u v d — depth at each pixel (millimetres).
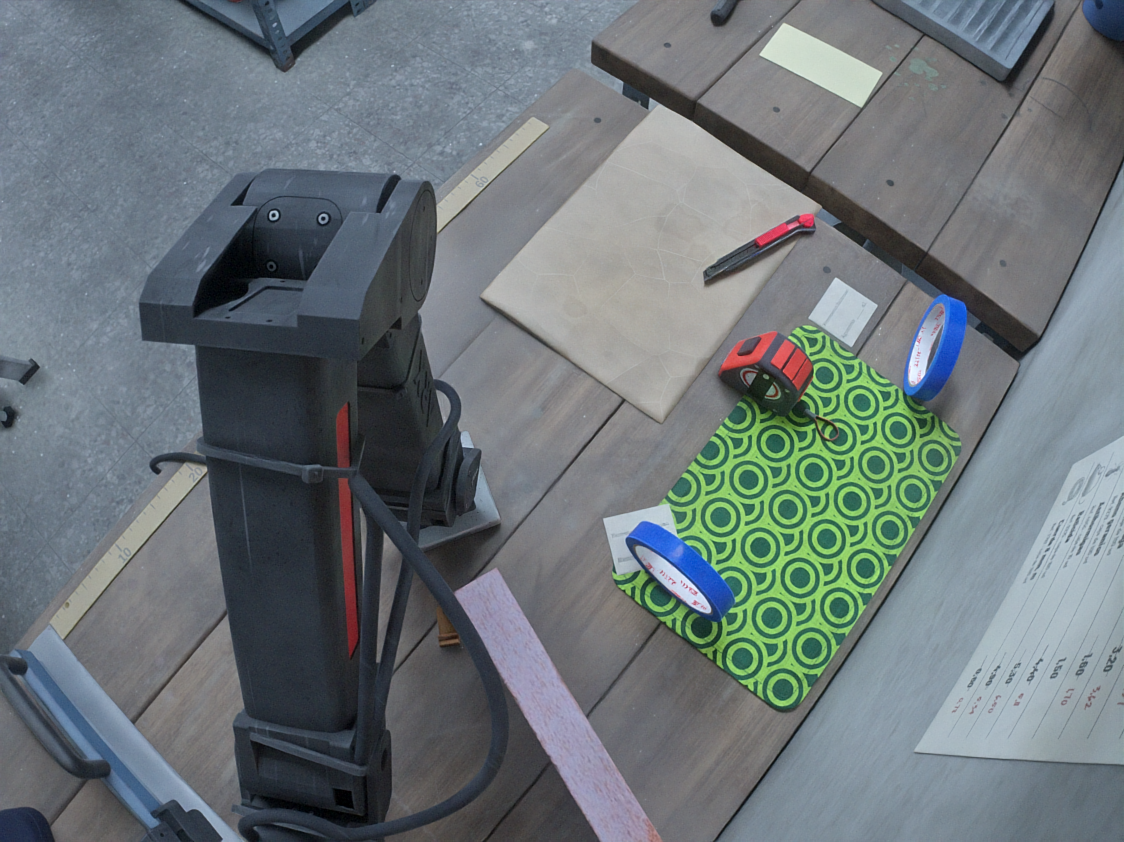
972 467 695
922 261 779
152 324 267
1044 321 740
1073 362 587
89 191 1837
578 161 817
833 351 742
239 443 289
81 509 1553
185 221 1798
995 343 833
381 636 653
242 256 316
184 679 635
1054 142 824
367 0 2022
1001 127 827
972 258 763
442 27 2013
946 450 709
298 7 1918
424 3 2048
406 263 316
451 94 1927
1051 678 315
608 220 781
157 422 1623
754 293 764
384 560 675
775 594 664
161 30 2038
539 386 730
